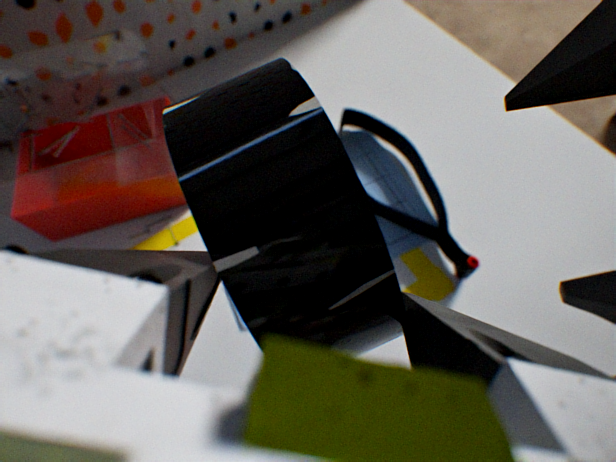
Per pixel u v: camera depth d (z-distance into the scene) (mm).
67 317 53
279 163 101
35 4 479
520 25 1902
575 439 54
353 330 116
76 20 518
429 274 458
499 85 599
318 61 653
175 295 71
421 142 555
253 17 663
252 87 116
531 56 1792
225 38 664
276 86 113
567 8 1941
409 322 121
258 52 674
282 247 100
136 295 61
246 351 430
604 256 455
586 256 457
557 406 60
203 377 419
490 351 77
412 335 117
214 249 98
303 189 100
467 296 443
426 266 463
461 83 606
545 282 445
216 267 99
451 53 641
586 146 533
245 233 99
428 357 100
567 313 427
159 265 86
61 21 509
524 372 66
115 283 62
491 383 71
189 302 84
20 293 55
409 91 605
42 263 63
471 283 450
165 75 655
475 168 527
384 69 633
